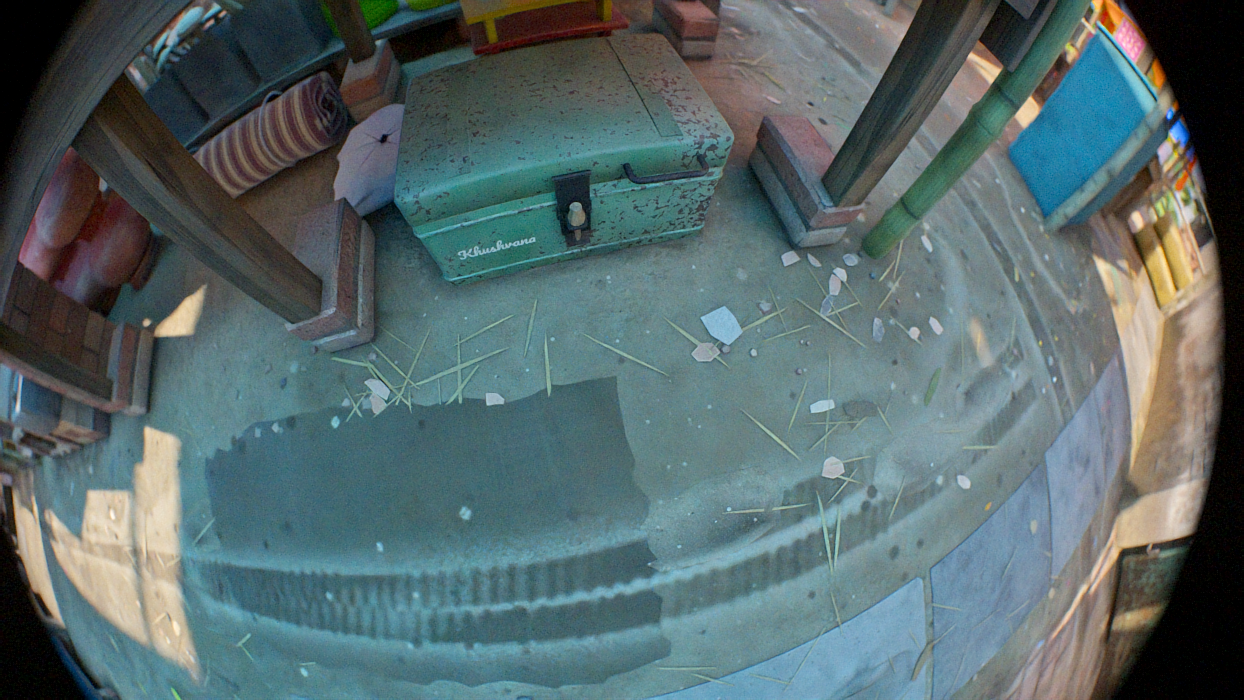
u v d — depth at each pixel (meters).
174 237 0.233
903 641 0.428
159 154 0.165
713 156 0.482
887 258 0.678
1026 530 0.463
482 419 0.574
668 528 0.527
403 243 0.681
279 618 0.437
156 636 0.329
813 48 0.958
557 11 0.698
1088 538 0.400
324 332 0.527
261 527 0.495
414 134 0.462
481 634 0.466
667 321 0.629
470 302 0.640
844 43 1.004
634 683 0.445
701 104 0.476
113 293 0.656
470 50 0.906
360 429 0.565
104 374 0.453
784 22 1.017
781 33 0.979
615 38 0.535
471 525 0.522
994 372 0.594
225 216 0.281
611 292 0.645
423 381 0.594
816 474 0.548
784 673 0.435
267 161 0.671
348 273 0.547
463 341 0.616
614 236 0.624
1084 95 0.350
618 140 0.448
